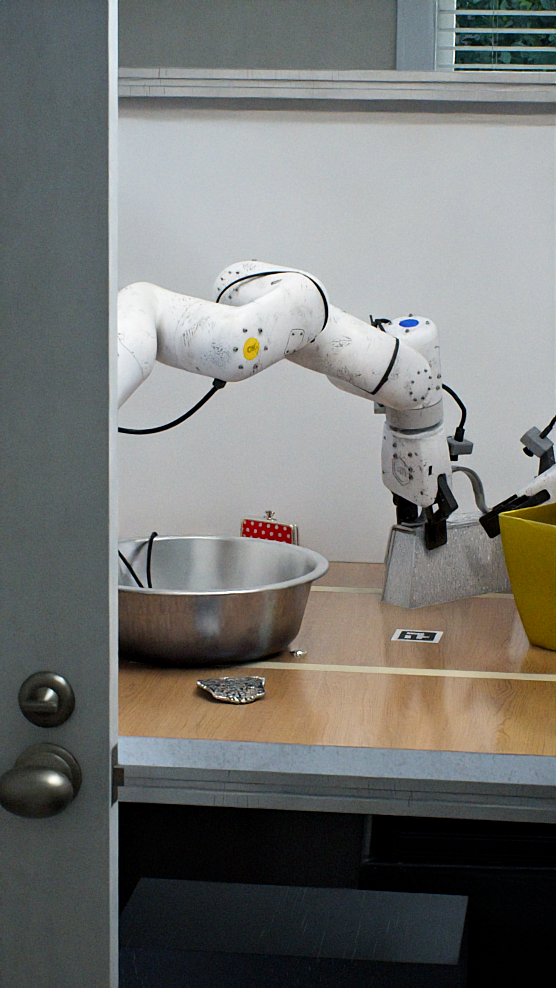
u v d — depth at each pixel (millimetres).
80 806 2349
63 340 2270
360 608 3303
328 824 5180
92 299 2258
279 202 3505
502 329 3497
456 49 5829
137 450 3597
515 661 3036
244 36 5799
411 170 3473
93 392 2274
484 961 3790
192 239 3530
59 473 2293
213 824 5172
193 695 2866
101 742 2334
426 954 3025
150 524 3615
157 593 2914
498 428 3523
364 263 3505
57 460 2291
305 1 5773
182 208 3524
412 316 3218
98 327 2262
